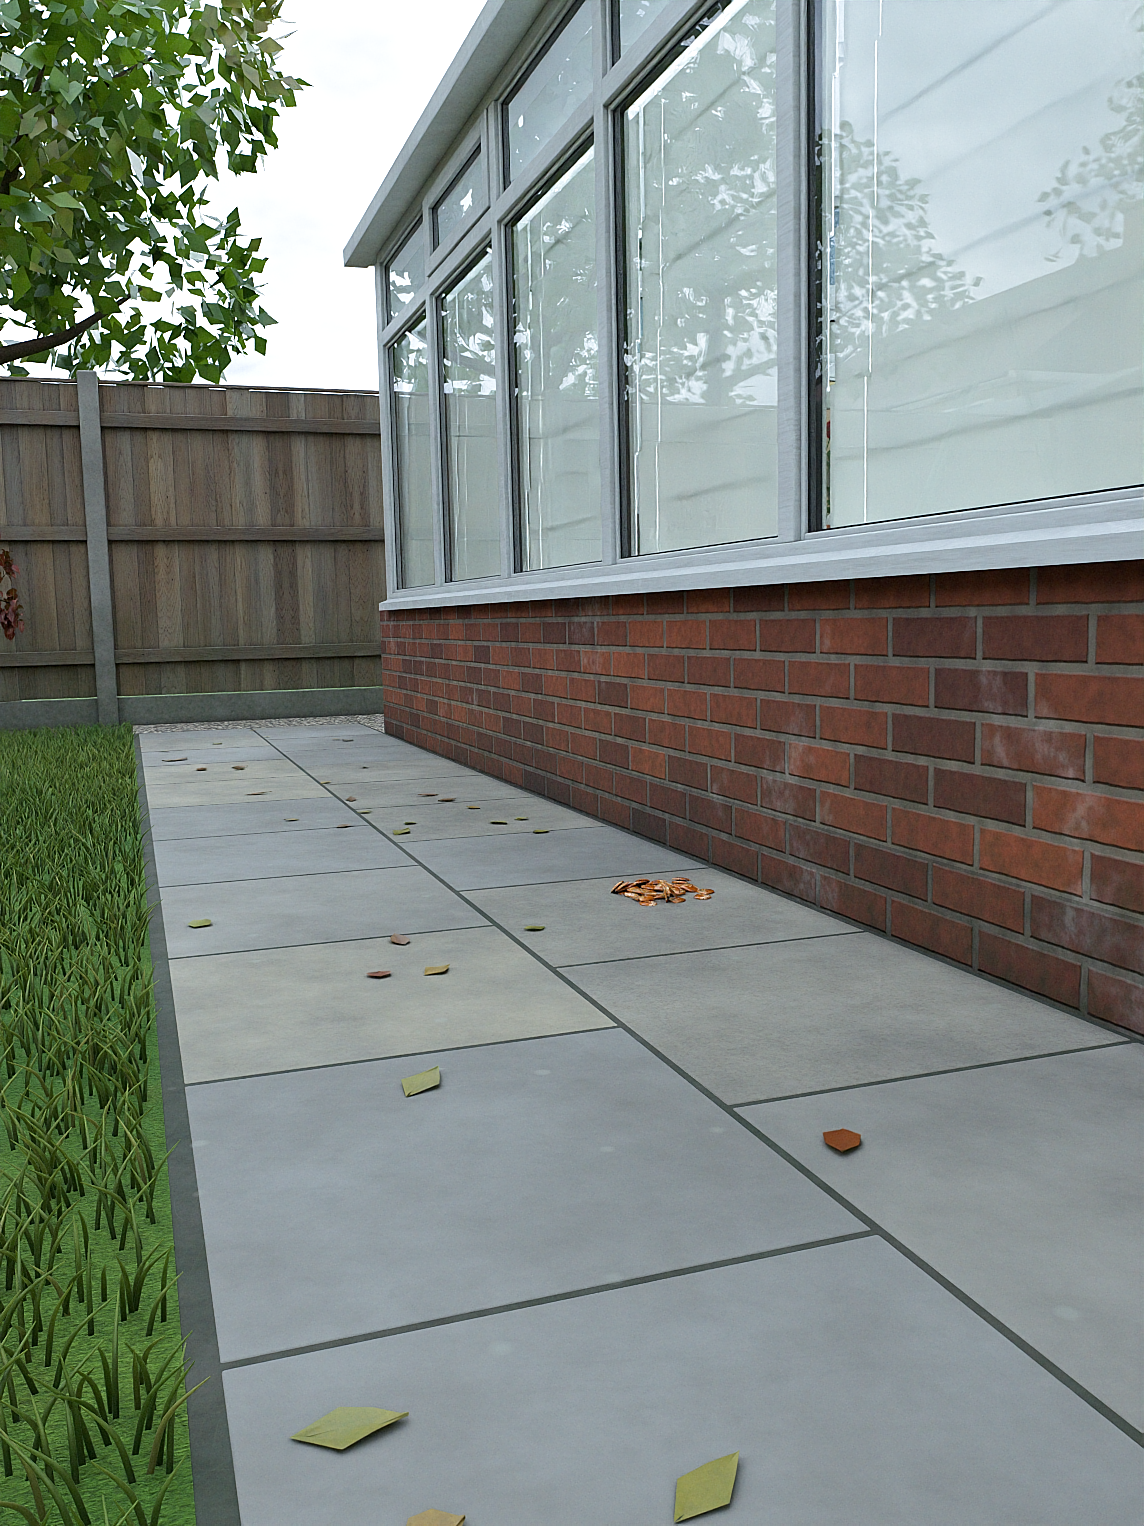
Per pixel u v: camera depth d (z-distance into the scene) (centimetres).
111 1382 85.5
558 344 375.5
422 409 544.6
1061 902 167.9
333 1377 89.6
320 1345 93.9
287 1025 168.7
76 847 283.6
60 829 319.2
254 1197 118.1
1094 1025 161.4
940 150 200.4
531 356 400.1
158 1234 111.4
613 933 213.9
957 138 196.3
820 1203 114.5
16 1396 88.3
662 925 218.7
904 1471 78.5
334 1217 113.8
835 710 218.9
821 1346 92.1
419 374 550.1
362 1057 155.6
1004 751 177.1
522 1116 136.0
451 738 482.9
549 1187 118.9
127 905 240.8
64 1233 103.5
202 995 183.2
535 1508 76.0
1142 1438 81.4
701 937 210.0
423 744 529.9
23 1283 100.5
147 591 689.2
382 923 224.7
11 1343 94.9
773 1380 88.1
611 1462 80.0
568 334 366.9
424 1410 85.6
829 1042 157.3
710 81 275.5
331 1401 86.9
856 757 213.4
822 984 181.8
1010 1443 80.9
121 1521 66.8
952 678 187.3
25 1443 83.2
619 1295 99.6
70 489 671.1
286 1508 76.4
